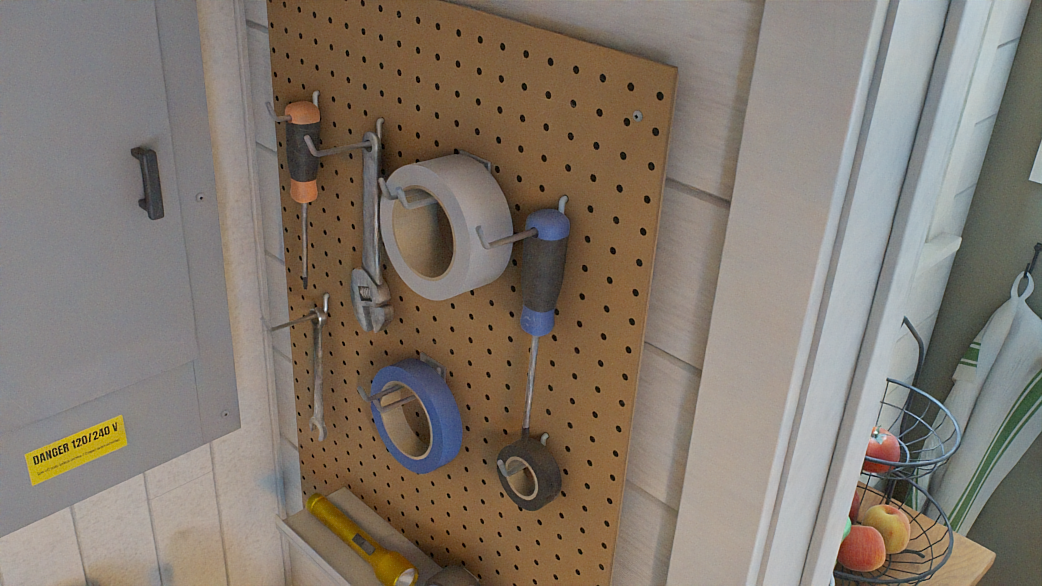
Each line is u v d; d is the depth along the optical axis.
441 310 0.918
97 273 0.930
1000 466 1.989
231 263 1.161
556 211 0.746
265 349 1.251
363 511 1.141
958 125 1.626
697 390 0.744
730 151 0.655
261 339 1.237
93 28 0.842
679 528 0.779
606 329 0.763
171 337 1.017
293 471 1.327
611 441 0.800
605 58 0.680
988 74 1.628
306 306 1.108
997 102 1.769
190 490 1.247
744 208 0.639
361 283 0.960
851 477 0.778
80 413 0.979
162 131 0.923
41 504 0.986
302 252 1.016
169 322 1.008
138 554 1.226
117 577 1.216
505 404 0.890
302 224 1.001
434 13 0.795
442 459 0.933
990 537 2.065
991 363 1.905
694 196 0.690
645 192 0.691
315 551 1.062
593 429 0.812
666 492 0.804
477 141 0.806
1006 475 1.996
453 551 1.039
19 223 0.859
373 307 0.958
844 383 0.715
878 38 0.552
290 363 1.233
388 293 0.951
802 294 0.627
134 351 0.992
